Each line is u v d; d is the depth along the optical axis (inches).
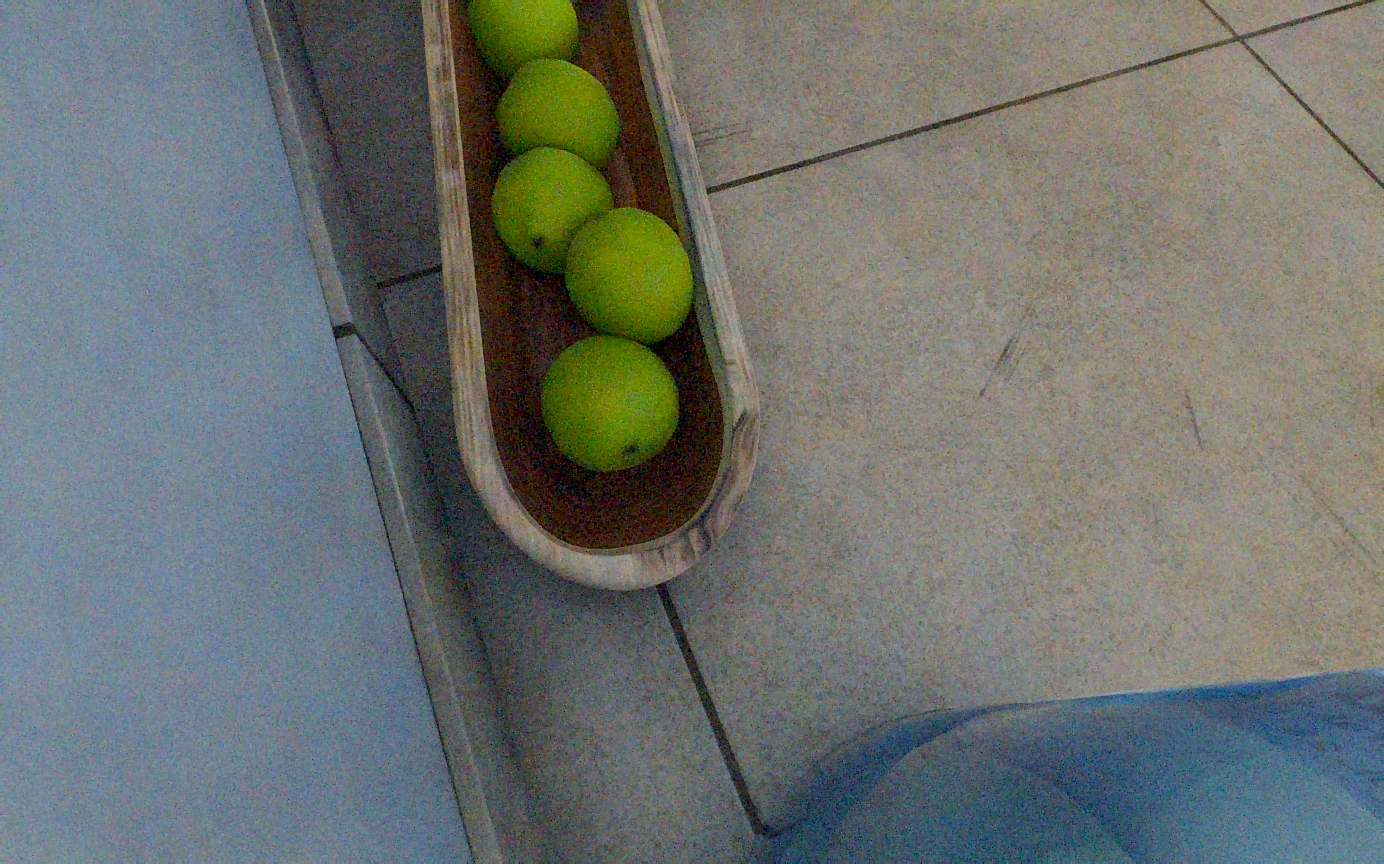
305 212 13.26
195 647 5.01
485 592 14.19
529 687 13.54
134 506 4.90
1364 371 17.84
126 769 3.95
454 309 13.65
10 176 4.87
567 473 14.60
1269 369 17.66
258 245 9.91
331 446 9.87
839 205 18.79
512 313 15.80
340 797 6.35
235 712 5.20
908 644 14.36
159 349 6.05
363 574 9.23
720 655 14.02
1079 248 18.78
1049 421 16.64
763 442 15.91
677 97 16.28
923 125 20.17
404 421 13.90
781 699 13.77
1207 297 18.42
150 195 6.99
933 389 16.76
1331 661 14.83
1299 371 17.70
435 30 16.59
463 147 15.90
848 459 15.89
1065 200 19.42
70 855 3.40
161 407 5.73
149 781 4.09
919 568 15.01
